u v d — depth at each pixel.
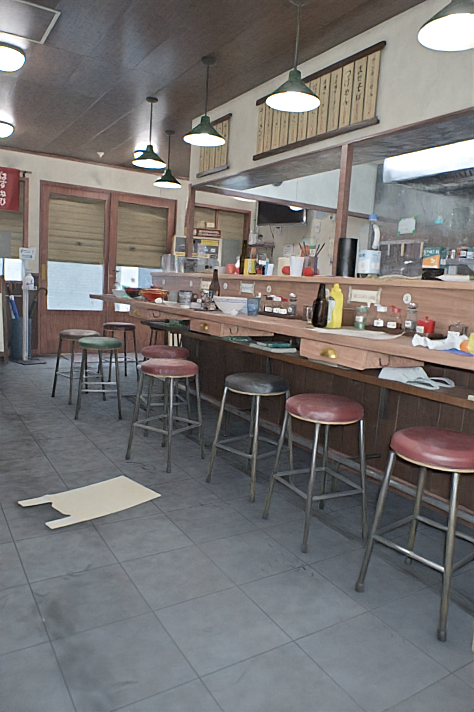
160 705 1.188
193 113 4.176
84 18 2.711
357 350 1.892
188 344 4.503
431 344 1.614
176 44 2.960
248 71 3.281
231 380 2.421
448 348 1.595
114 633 1.424
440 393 2.014
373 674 1.326
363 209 5.463
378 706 1.222
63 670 1.275
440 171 3.849
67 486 2.404
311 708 1.205
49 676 1.252
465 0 1.635
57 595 1.578
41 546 1.858
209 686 1.255
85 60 3.251
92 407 3.884
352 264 2.588
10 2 2.580
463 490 2.250
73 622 1.459
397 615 1.581
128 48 3.047
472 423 2.208
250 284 3.246
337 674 1.320
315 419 1.925
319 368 2.619
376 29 2.607
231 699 1.219
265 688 1.259
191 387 4.464
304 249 3.089
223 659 1.351
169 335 6.661
